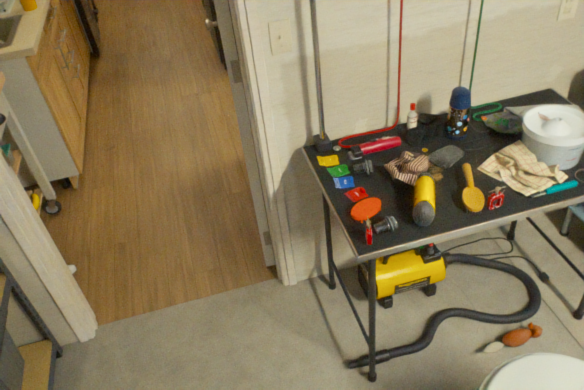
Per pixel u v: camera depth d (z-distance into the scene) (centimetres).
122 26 510.1
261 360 215.6
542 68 204.4
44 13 302.5
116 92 407.3
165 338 228.7
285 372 210.4
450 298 229.3
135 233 282.1
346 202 167.8
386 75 188.2
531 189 160.6
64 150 299.7
